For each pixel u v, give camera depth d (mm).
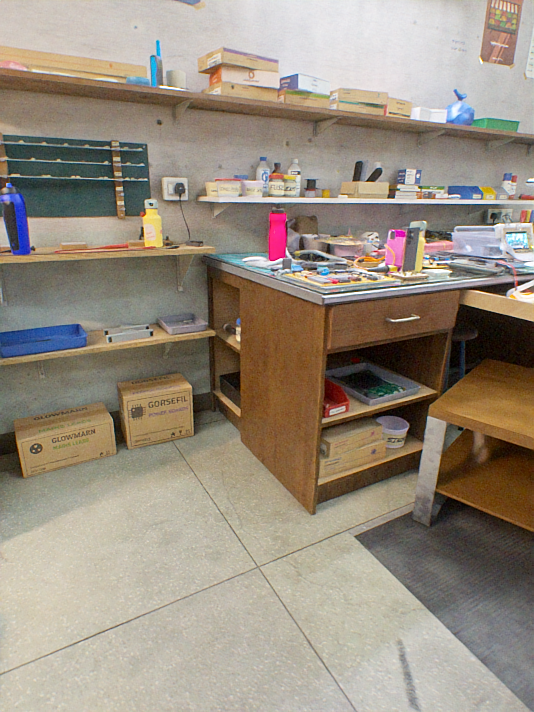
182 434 2052
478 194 2514
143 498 1649
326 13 2009
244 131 1990
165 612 1200
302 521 1544
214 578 1309
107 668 1057
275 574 1326
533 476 1532
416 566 1359
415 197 2279
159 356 2118
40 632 1141
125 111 1742
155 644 1115
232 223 2093
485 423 1302
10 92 1555
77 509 1587
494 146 2692
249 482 1750
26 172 1642
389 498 1668
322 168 2235
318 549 1422
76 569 1334
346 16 2058
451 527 1523
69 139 1676
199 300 2130
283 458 1695
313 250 1992
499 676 1050
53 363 1895
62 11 1557
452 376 2820
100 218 1814
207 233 2050
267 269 1677
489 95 2623
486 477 1523
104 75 1596
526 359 2425
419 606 1228
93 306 1904
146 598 1241
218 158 1971
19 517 1544
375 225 2505
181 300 2086
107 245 1843
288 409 1604
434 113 2290
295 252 2025
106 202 1801
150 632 1145
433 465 1444
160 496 1661
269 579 1308
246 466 1853
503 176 2814
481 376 1642
